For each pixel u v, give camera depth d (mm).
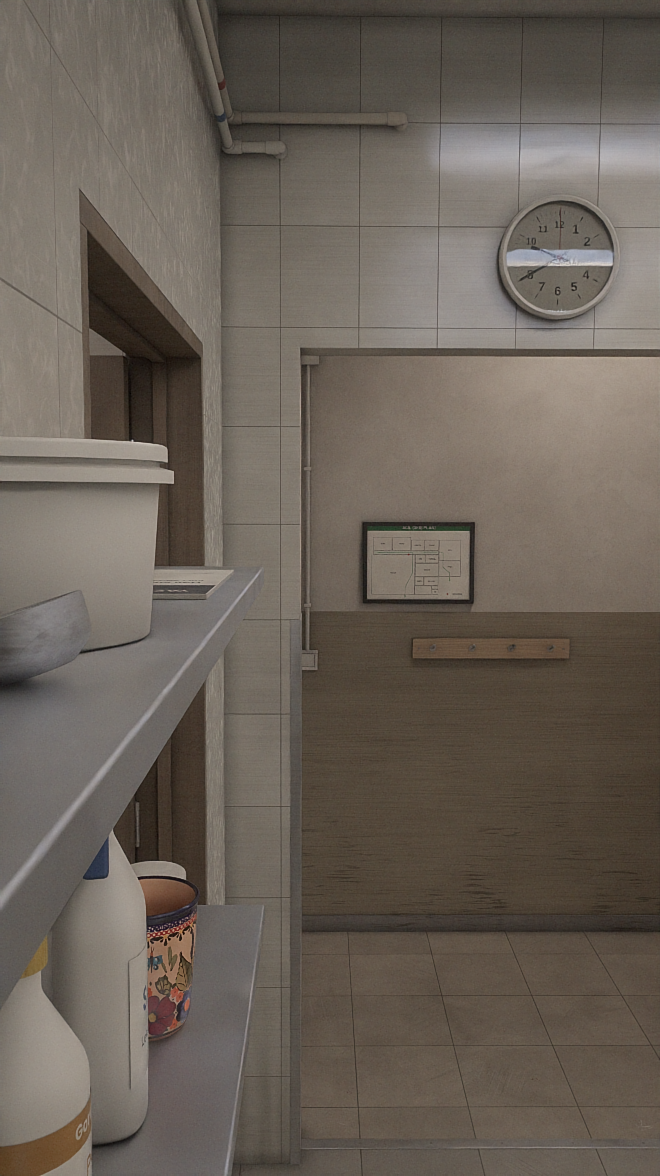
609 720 4126
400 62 2484
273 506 2581
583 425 4012
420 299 2538
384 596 4056
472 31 2480
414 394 3992
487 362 3984
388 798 4144
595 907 4199
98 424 2083
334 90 2488
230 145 2436
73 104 1031
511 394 3997
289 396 2556
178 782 2202
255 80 2483
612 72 2493
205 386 2197
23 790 241
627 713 4124
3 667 351
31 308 882
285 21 2471
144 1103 653
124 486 453
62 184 987
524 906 4195
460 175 2511
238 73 2481
